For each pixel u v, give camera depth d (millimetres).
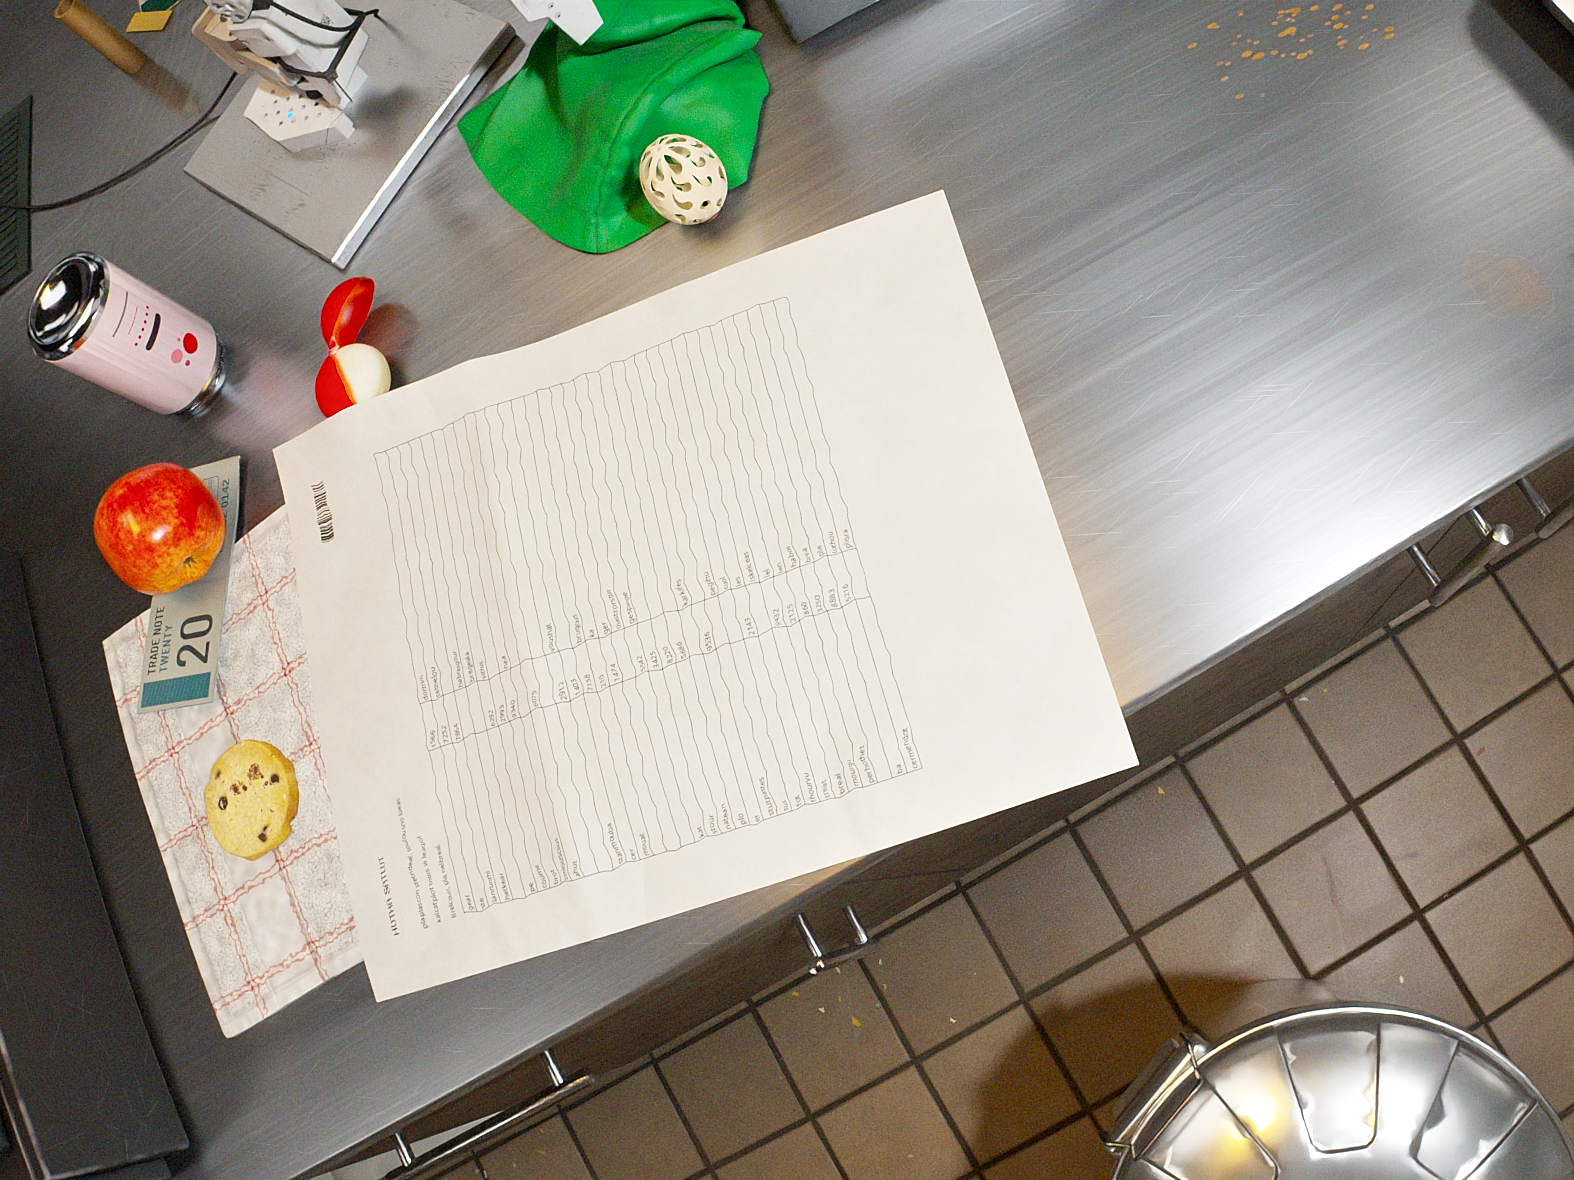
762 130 619
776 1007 1414
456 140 640
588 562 569
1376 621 1216
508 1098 937
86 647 596
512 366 597
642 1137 1393
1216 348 569
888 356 583
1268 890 1397
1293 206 582
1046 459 565
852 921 910
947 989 1403
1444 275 568
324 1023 538
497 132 629
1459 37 596
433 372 607
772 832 538
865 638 553
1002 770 536
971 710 543
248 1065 536
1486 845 1384
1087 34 614
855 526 565
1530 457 545
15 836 514
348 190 626
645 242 610
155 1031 544
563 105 603
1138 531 554
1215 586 546
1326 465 553
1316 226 579
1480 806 1394
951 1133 1367
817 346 587
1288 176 586
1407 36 598
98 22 642
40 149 689
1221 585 545
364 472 588
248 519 601
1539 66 589
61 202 670
